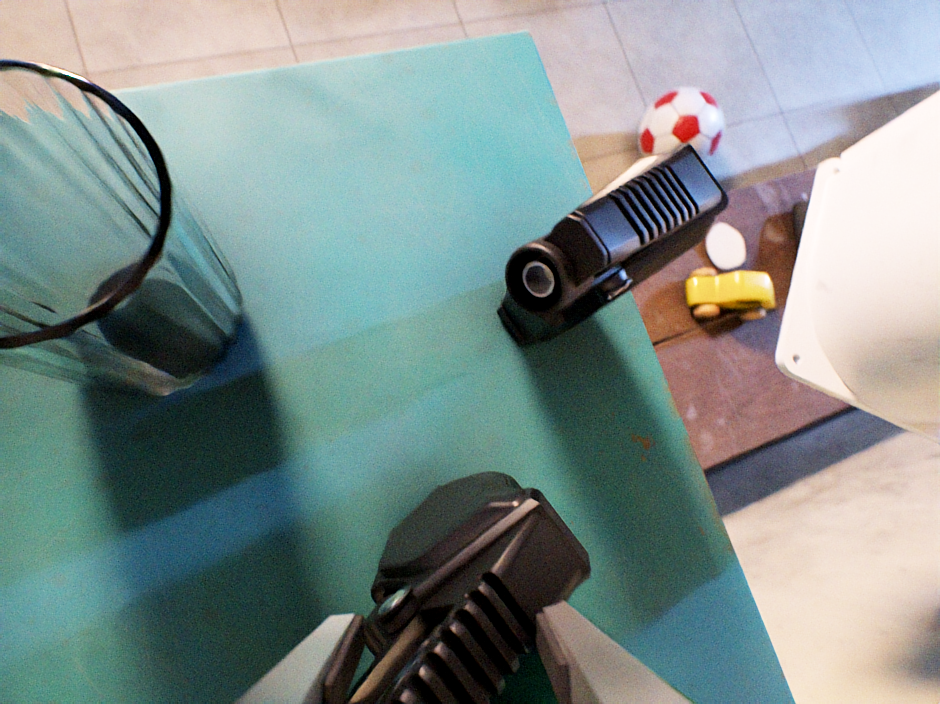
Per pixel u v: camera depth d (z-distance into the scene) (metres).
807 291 0.276
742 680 0.236
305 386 0.216
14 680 0.178
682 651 0.232
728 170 1.379
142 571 0.192
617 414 0.246
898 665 0.371
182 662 0.190
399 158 0.244
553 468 0.234
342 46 1.193
